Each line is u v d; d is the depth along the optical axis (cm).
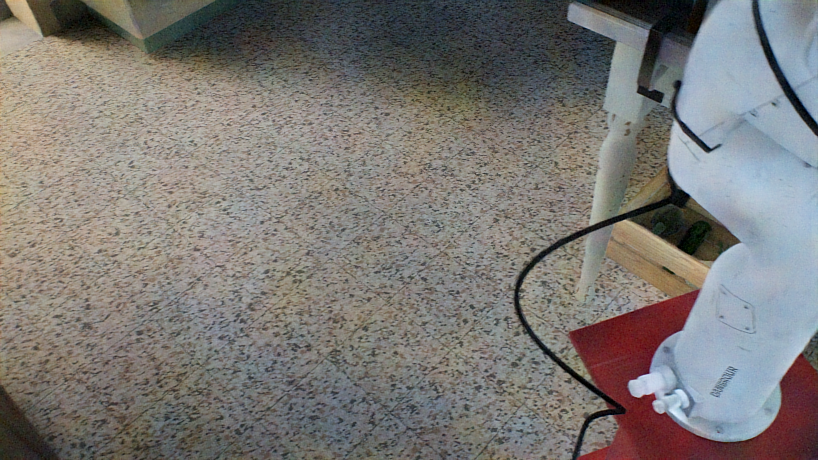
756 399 66.1
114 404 154.5
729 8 46.7
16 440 99.5
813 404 71.4
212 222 187.9
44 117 219.7
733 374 63.0
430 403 151.2
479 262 175.2
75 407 154.4
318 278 174.3
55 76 233.2
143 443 148.3
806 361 74.6
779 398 70.9
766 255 52.3
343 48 236.1
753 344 59.1
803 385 72.8
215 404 153.4
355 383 155.1
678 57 99.6
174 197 194.6
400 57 231.4
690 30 98.0
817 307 53.9
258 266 177.6
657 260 161.3
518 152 199.9
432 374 155.7
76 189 198.4
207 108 218.9
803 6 44.0
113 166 203.8
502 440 145.1
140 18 222.0
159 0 224.7
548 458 142.3
